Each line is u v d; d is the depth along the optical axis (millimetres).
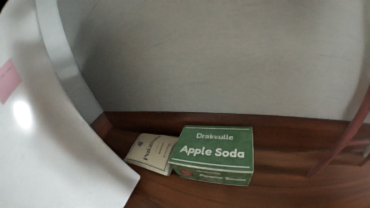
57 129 174
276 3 150
